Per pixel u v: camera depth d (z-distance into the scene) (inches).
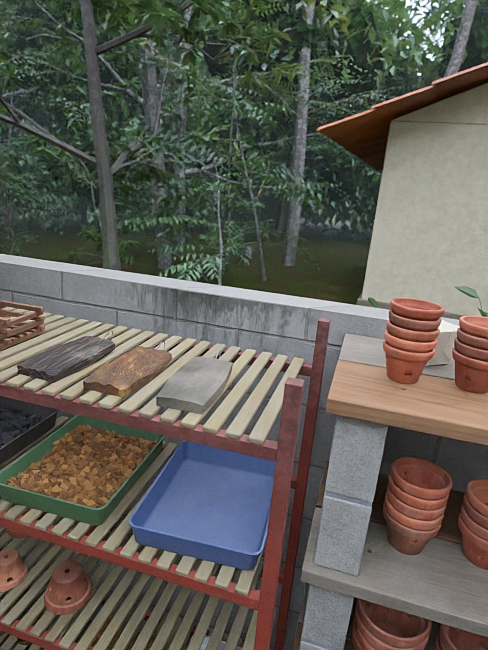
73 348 42.65
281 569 60.74
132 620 48.25
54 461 48.50
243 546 40.76
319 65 457.71
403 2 570.37
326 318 49.40
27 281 59.65
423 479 41.27
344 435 34.39
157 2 168.28
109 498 44.05
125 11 262.02
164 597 51.20
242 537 41.79
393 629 46.31
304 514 57.26
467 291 93.26
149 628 47.55
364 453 34.33
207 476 50.01
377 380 36.78
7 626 47.06
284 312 50.59
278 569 34.89
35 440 54.16
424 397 34.35
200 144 377.17
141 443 52.19
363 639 43.39
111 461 49.04
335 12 226.78
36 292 59.72
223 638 61.83
